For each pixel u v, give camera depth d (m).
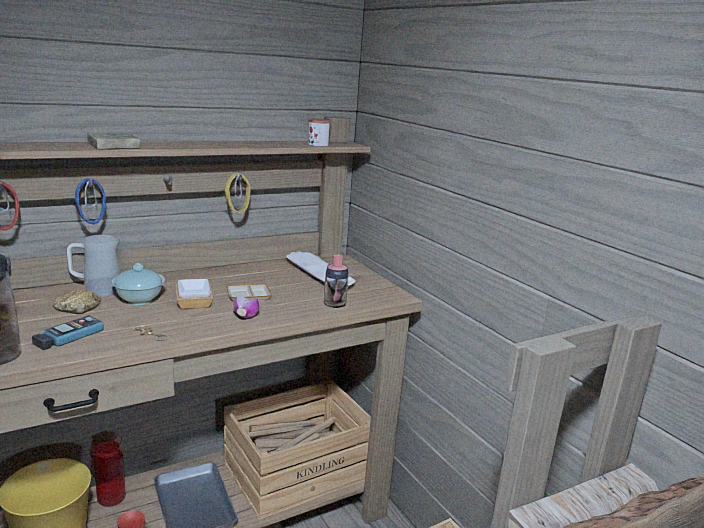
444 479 1.941
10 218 1.697
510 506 1.093
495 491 1.732
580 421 1.438
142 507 1.940
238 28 1.848
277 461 1.882
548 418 1.060
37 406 1.362
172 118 1.835
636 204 1.249
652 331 1.147
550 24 1.386
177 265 1.941
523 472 1.075
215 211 2.006
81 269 1.791
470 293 1.731
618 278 1.305
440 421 1.925
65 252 1.802
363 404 2.351
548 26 1.391
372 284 1.964
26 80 1.609
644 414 1.287
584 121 1.336
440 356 1.887
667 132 1.175
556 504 1.125
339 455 2.023
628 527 0.979
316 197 2.183
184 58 1.796
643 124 1.216
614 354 1.155
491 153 1.596
